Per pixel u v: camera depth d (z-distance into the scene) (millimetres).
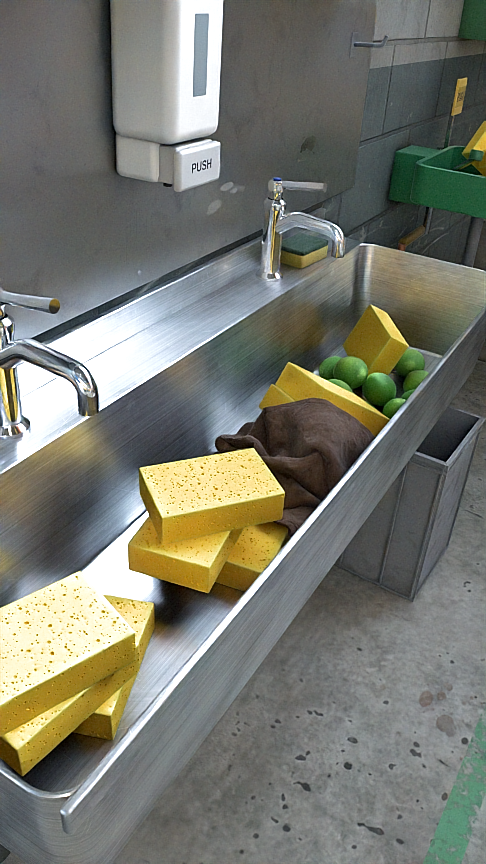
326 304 1357
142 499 880
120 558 909
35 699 608
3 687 597
